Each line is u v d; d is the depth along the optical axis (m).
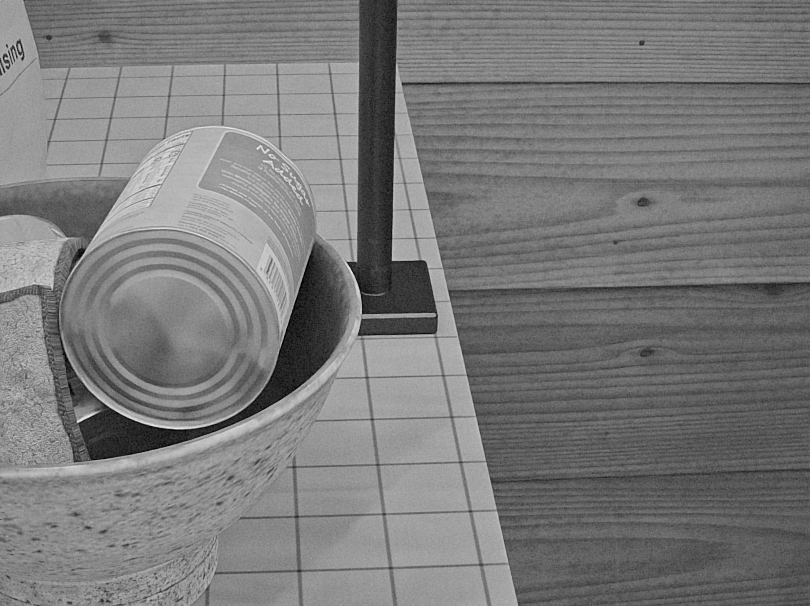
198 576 0.626
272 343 0.547
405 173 0.987
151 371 0.554
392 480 0.706
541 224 1.285
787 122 1.262
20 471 0.497
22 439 0.555
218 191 0.565
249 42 1.192
